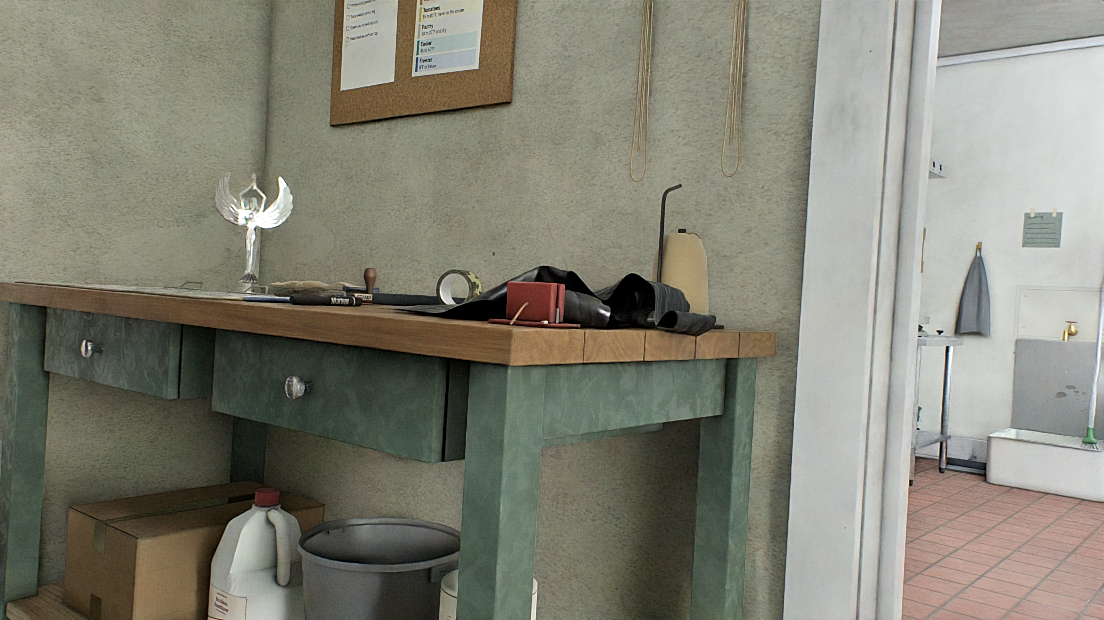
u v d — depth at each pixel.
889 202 1.286
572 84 1.654
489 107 1.794
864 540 1.282
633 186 1.558
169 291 1.585
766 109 1.395
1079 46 5.092
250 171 2.301
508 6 1.749
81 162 1.987
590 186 1.620
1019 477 4.742
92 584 1.707
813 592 1.307
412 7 1.938
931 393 5.583
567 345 0.949
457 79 1.840
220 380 1.314
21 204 1.901
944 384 5.052
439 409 1.018
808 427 1.317
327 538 1.501
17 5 1.878
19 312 1.767
